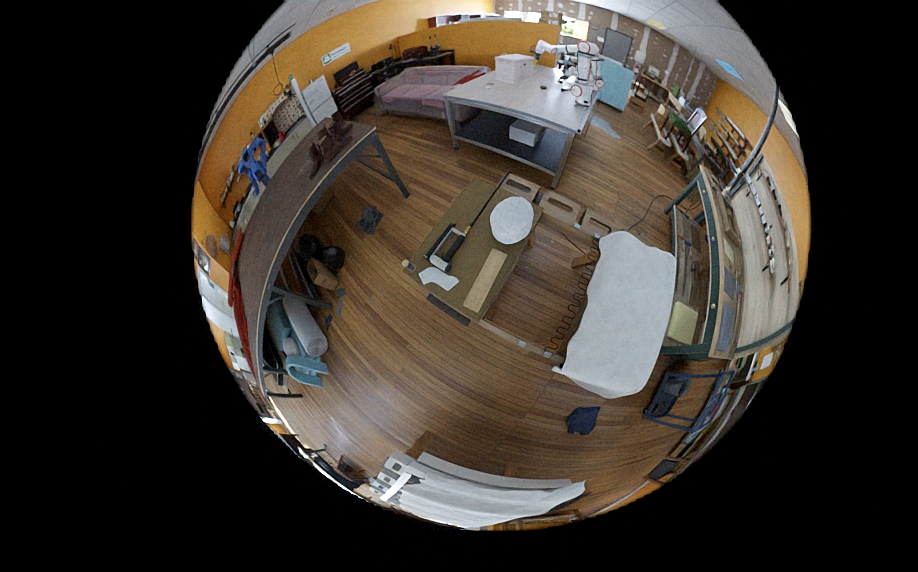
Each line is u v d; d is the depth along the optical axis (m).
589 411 0.811
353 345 1.033
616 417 0.718
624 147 2.310
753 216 0.443
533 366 1.081
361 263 1.422
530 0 3.203
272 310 0.677
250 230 0.572
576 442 0.629
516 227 0.830
